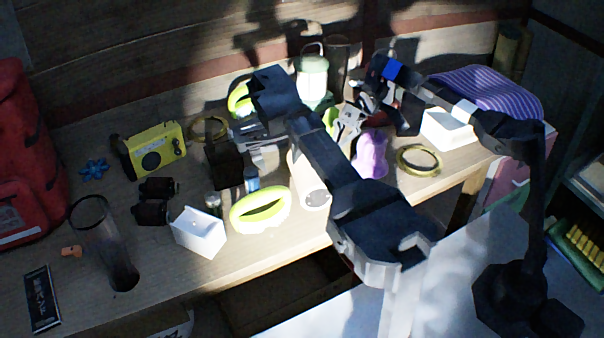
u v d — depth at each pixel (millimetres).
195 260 779
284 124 553
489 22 1580
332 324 799
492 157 1024
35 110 735
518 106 1260
